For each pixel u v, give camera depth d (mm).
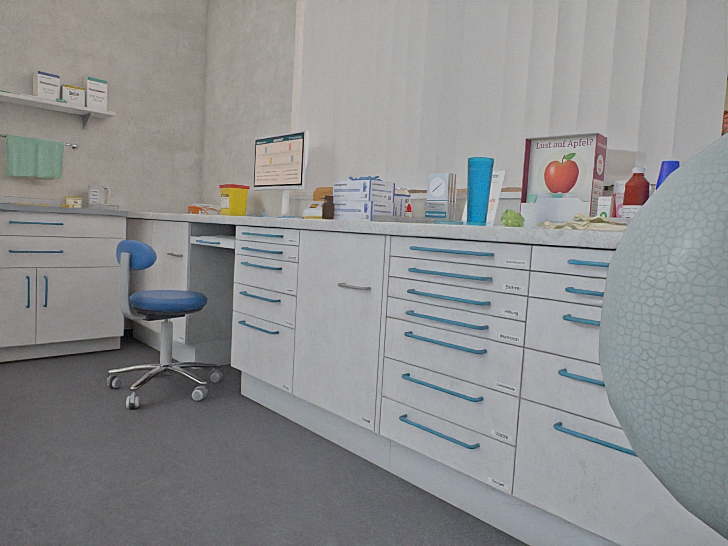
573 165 1683
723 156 104
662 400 104
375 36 2602
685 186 107
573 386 1259
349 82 2705
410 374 1643
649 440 109
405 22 2449
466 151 2200
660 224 108
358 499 1605
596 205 1649
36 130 3087
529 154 1778
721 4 1553
